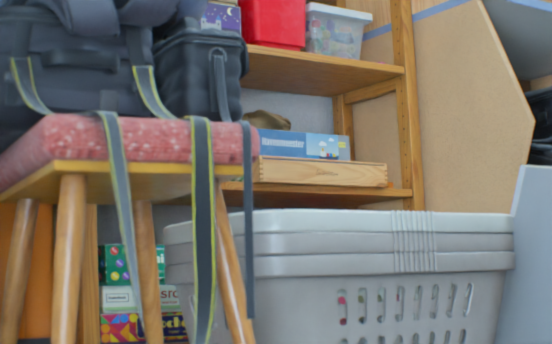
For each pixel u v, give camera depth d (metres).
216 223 1.291
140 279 1.565
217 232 1.288
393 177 2.405
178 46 1.385
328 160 2.125
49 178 1.250
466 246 1.737
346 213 1.586
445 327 1.721
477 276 1.766
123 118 1.216
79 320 1.778
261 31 2.088
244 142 1.278
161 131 1.228
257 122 2.274
